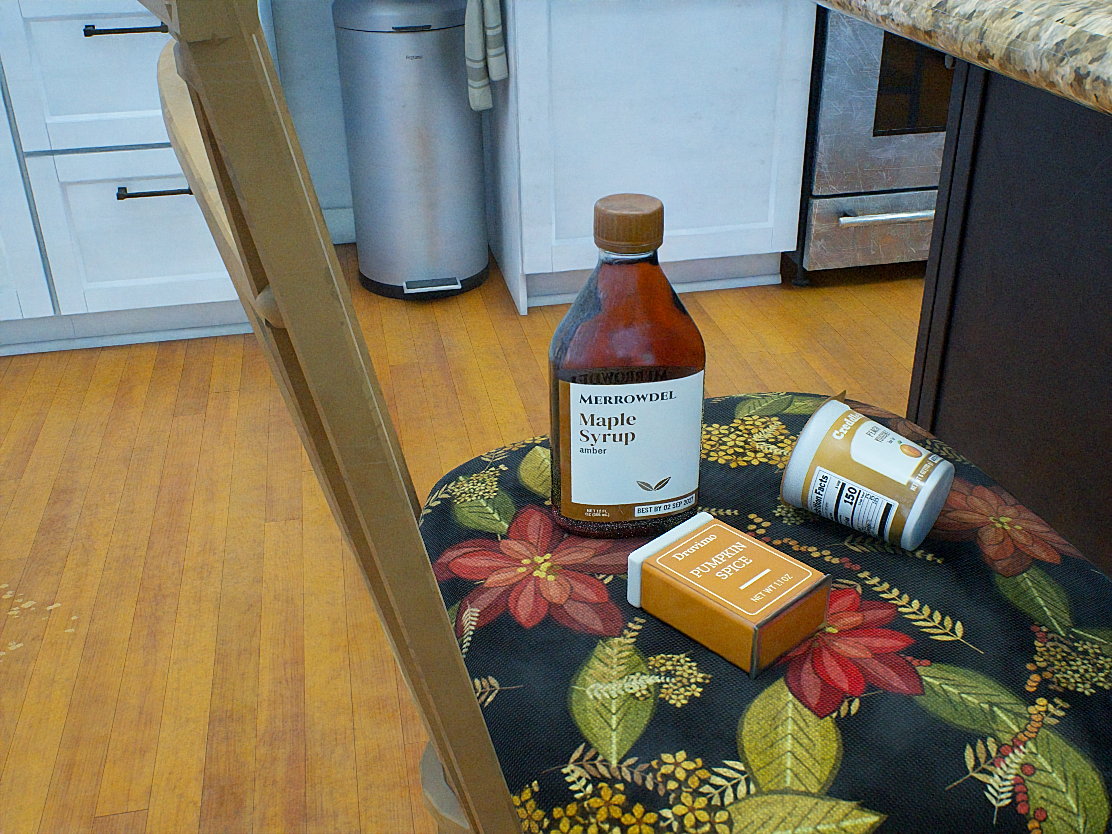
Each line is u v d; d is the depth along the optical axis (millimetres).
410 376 2233
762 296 2558
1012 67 460
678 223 2427
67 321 2358
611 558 626
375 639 1533
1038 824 479
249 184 265
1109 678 538
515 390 2172
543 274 2516
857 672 541
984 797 482
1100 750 502
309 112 2761
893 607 585
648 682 536
